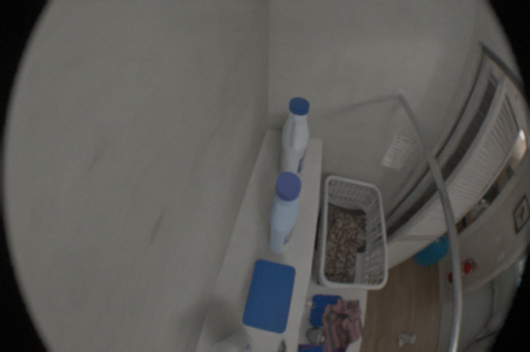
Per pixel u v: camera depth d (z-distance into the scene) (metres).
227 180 0.441
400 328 1.130
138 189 0.158
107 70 0.084
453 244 0.183
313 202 0.621
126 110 0.121
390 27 0.357
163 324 0.204
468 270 0.750
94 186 0.096
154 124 0.167
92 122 0.084
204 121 0.278
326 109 0.685
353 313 0.639
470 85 0.253
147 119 0.154
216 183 0.377
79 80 0.058
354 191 0.991
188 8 0.152
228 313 0.411
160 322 0.196
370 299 1.413
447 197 0.237
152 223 0.187
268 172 0.695
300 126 0.496
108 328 0.088
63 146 0.057
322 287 0.783
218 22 0.228
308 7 0.418
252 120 0.561
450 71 0.316
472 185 0.382
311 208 0.607
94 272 0.089
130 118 0.129
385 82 0.507
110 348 0.078
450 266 1.181
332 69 0.556
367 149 0.754
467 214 1.138
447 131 0.449
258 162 0.723
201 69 0.230
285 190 0.331
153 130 0.167
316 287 0.785
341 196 1.060
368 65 0.492
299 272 0.484
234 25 0.282
